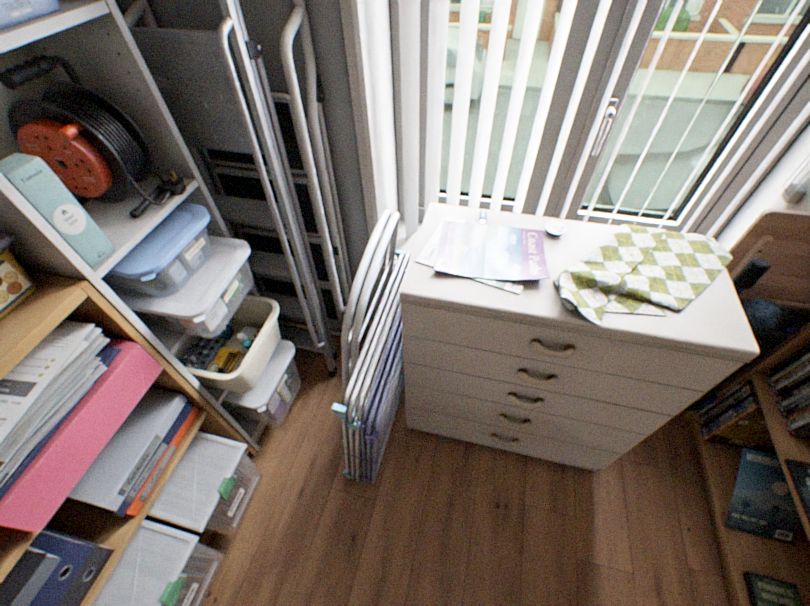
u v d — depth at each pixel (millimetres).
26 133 751
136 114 886
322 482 1509
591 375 979
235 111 930
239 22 793
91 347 797
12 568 755
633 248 975
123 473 972
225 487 1155
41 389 717
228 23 765
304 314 1388
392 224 1092
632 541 1357
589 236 1020
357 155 1181
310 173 1087
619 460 1536
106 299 819
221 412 1288
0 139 798
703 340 799
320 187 1229
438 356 1090
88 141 776
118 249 823
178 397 1103
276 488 1498
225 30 760
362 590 1285
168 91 933
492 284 910
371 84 1046
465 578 1299
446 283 921
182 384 1081
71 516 1026
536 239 1006
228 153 1192
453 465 1538
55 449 746
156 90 838
